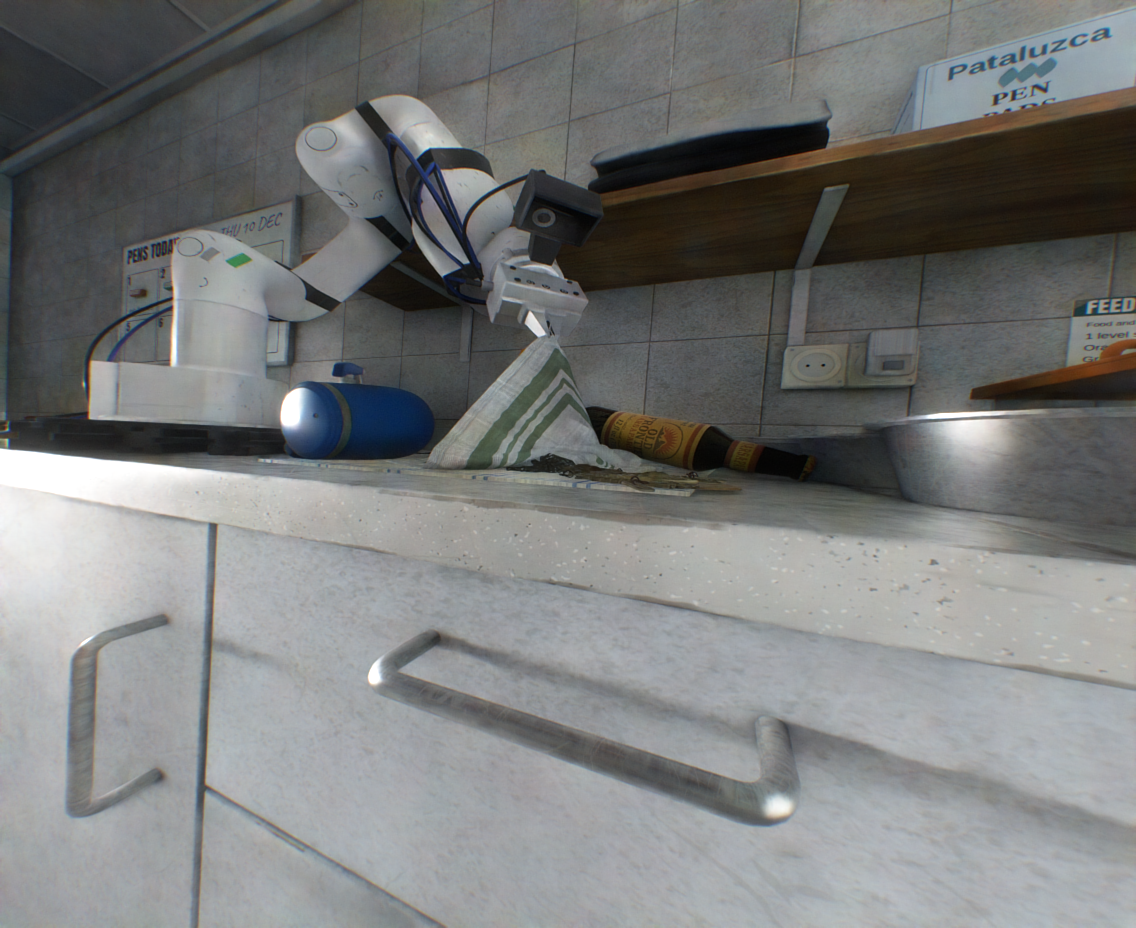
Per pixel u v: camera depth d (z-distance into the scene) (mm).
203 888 242
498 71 834
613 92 743
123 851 276
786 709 126
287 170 1078
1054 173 404
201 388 392
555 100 787
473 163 402
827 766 122
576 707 152
